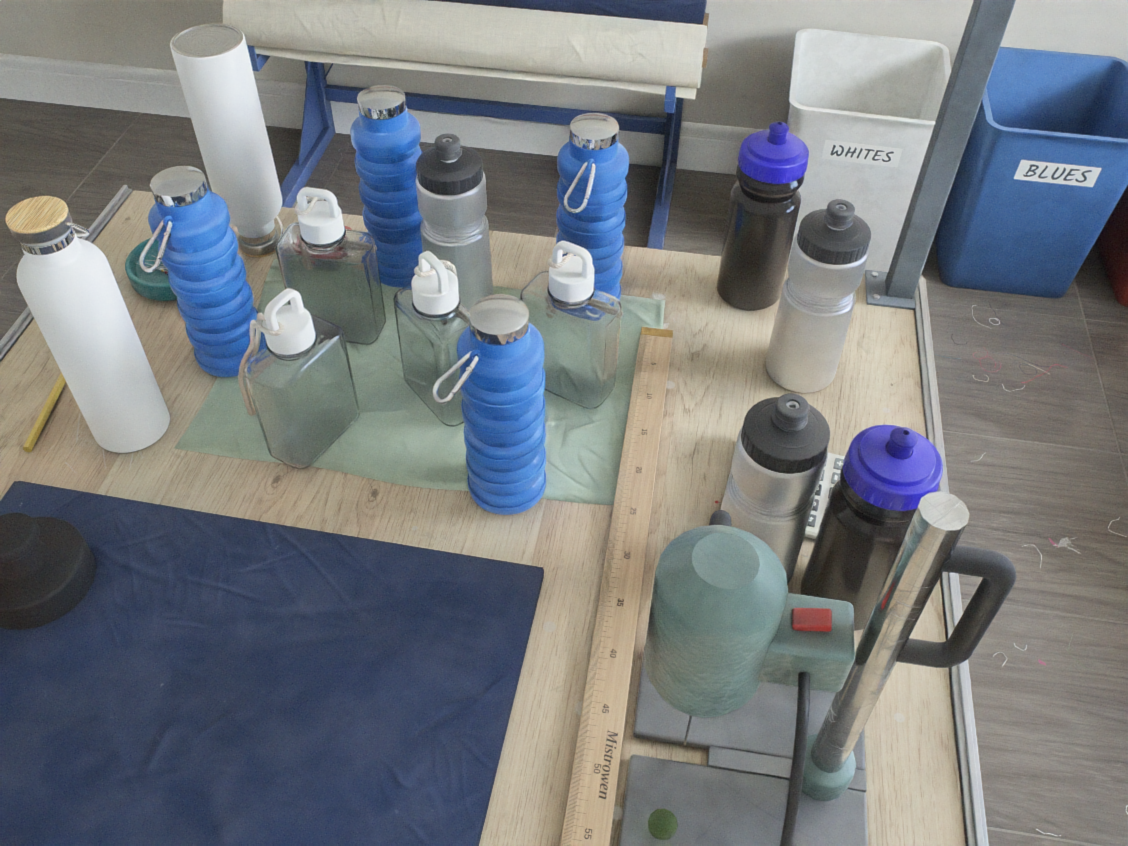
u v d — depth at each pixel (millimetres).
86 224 2673
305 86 2890
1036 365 2358
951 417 2244
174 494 963
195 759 781
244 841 740
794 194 1054
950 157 1025
